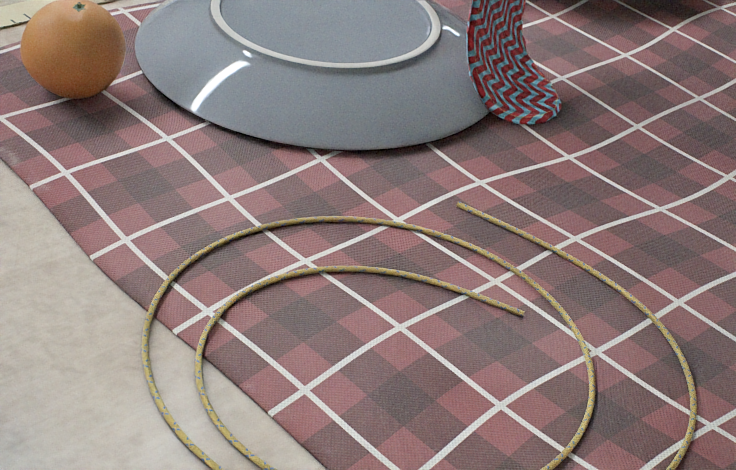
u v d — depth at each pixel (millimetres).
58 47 667
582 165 710
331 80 701
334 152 689
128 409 516
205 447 505
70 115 685
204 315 566
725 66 831
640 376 571
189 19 744
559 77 790
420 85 714
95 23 673
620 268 636
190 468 495
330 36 738
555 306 601
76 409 513
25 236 598
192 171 657
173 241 607
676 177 712
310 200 649
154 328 558
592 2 884
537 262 631
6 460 487
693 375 576
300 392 535
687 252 654
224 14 745
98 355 540
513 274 620
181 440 506
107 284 578
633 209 680
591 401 549
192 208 631
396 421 528
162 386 529
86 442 499
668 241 660
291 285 592
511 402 547
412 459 512
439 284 604
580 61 811
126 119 689
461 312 592
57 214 612
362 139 687
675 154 732
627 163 717
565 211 670
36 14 676
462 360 565
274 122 686
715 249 659
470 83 735
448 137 716
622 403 555
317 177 667
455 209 659
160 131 684
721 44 856
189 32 733
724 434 546
